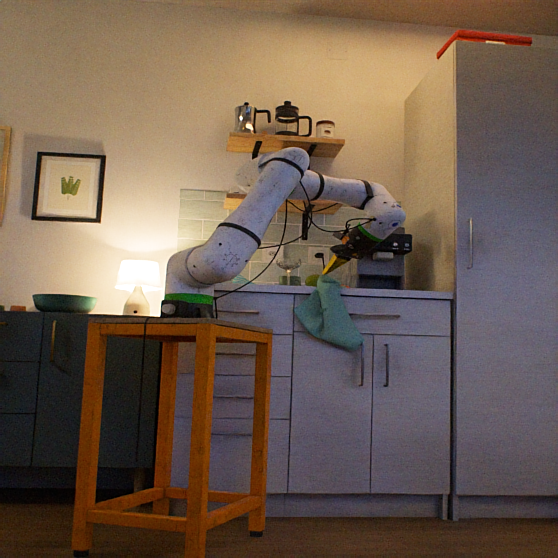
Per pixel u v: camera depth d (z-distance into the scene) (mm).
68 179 3016
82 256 2991
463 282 2510
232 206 3035
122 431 2498
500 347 2489
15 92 3064
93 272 2986
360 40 3281
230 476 2341
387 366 2419
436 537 2145
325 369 2429
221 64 3188
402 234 2701
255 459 2130
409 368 2462
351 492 2377
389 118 3238
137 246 3023
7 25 3105
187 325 1821
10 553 1831
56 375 2502
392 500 2447
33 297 2737
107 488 2863
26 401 2477
